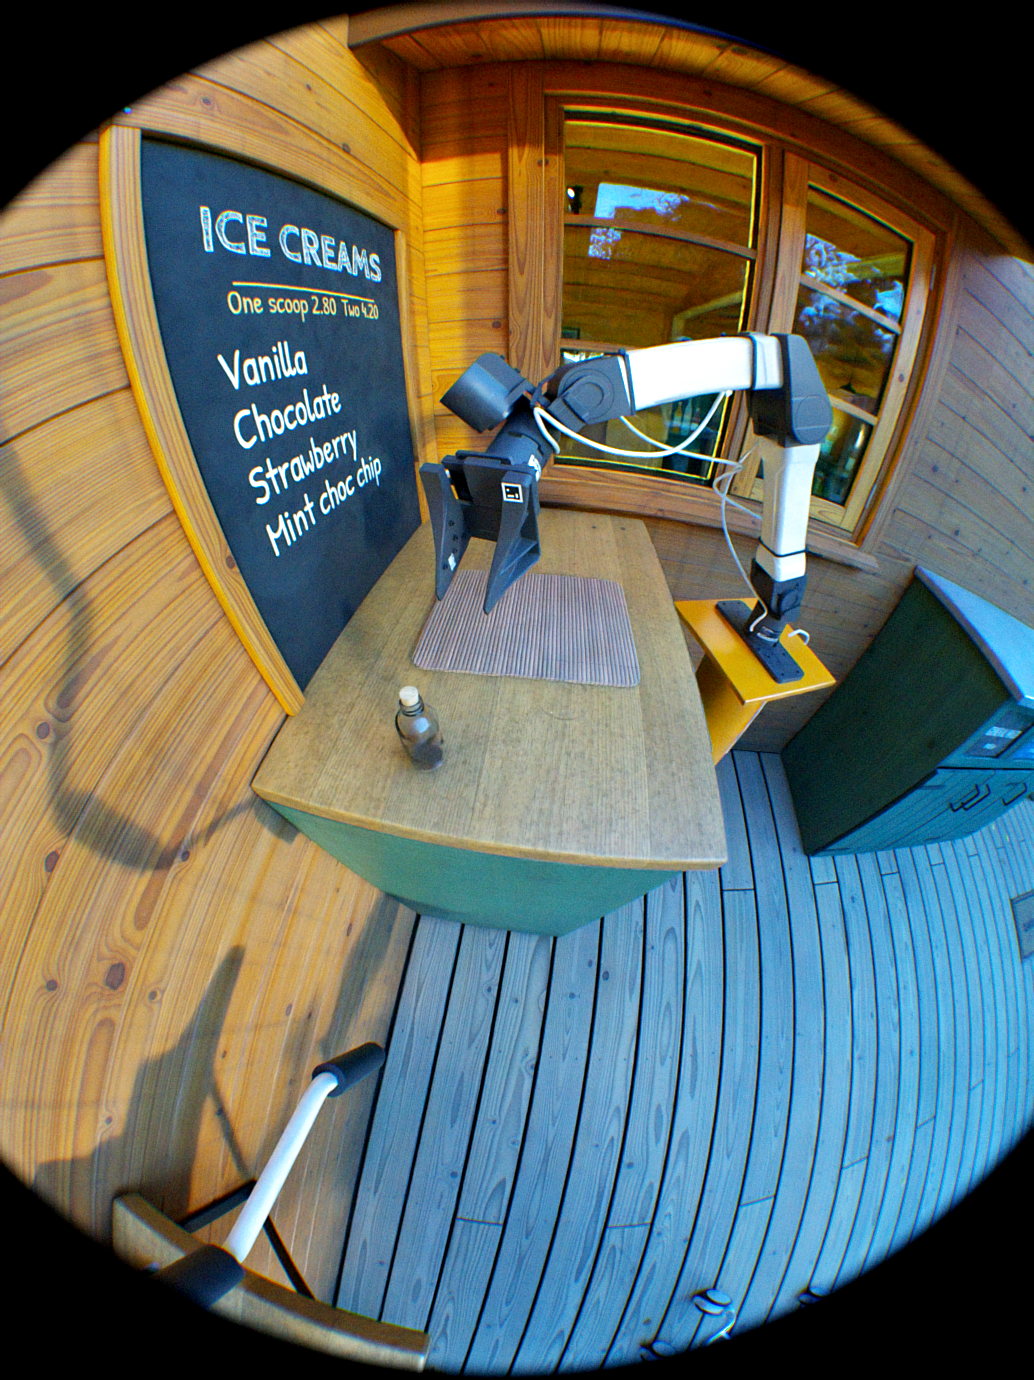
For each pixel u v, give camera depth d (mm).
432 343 582
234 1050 245
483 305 511
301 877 445
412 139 189
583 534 708
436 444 765
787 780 1320
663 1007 816
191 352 156
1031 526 341
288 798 334
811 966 802
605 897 430
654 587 579
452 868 407
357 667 456
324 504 405
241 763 333
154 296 98
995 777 528
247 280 161
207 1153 125
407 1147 523
